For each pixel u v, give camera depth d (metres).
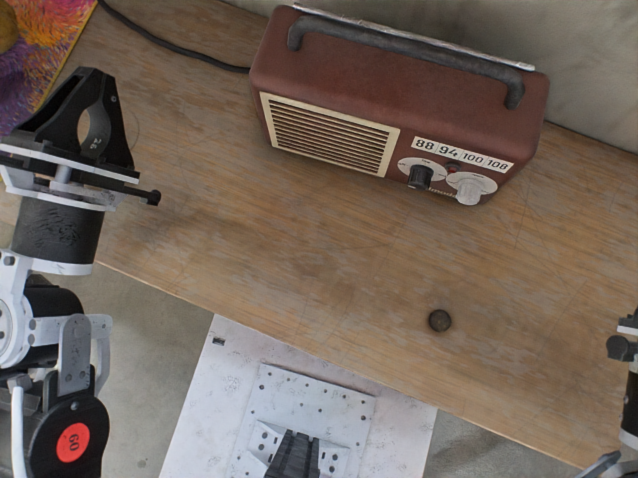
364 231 0.483
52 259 0.327
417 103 0.368
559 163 0.502
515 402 0.445
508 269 0.475
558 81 0.455
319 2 0.486
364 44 0.343
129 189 0.397
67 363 0.328
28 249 0.324
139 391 1.300
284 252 0.477
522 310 0.465
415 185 0.427
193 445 0.831
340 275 0.472
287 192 0.492
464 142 0.368
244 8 0.545
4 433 0.319
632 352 0.278
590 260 0.478
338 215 0.486
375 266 0.474
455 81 0.372
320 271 0.473
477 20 0.425
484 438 1.280
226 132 0.507
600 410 0.444
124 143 0.372
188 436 0.834
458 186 0.447
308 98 0.375
